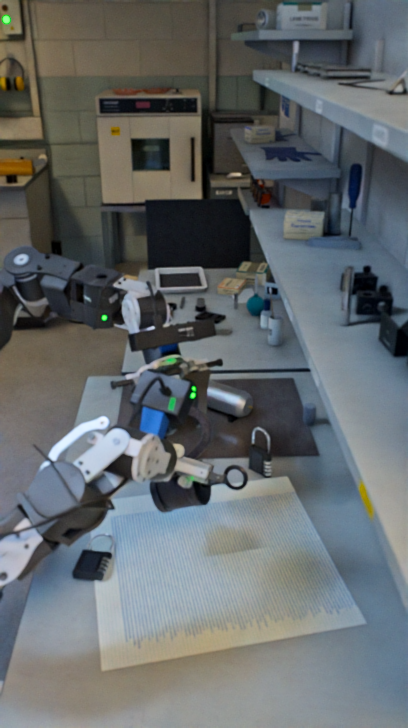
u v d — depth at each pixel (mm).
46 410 3235
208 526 1092
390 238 1160
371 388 680
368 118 503
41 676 837
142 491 1179
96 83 4159
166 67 4135
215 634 894
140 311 986
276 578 986
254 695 812
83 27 4019
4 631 2025
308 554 1032
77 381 3510
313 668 846
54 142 4304
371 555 1031
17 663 854
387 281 981
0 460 2850
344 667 847
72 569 1006
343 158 1485
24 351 3852
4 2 3896
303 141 1834
